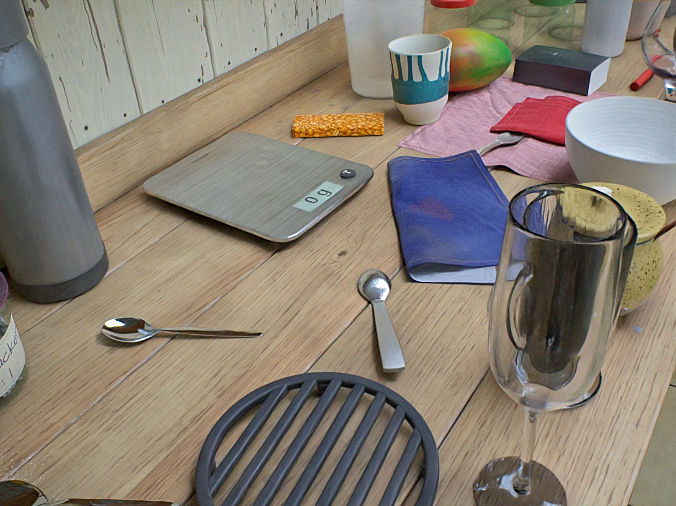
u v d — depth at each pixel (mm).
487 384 511
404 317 579
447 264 616
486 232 670
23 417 511
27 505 446
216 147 828
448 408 494
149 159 798
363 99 966
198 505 440
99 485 457
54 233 587
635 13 1058
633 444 458
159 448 480
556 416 482
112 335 571
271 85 951
